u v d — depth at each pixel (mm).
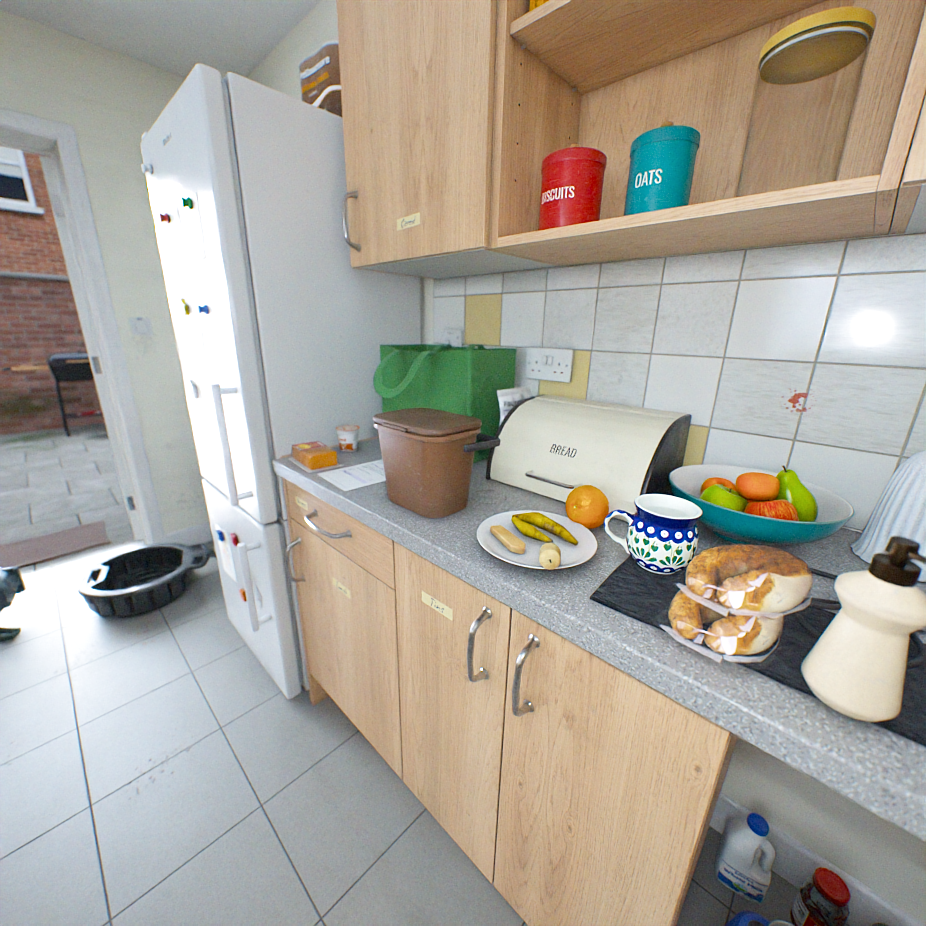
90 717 1362
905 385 684
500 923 904
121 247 1926
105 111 1786
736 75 736
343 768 1222
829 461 774
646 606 540
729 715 410
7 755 1234
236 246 985
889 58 612
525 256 936
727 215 578
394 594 877
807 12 660
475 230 841
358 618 1023
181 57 1803
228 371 1111
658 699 495
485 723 748
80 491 3208
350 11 953
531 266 1077
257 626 1284
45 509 2884
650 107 838
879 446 722
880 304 685
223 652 1650
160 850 1019
